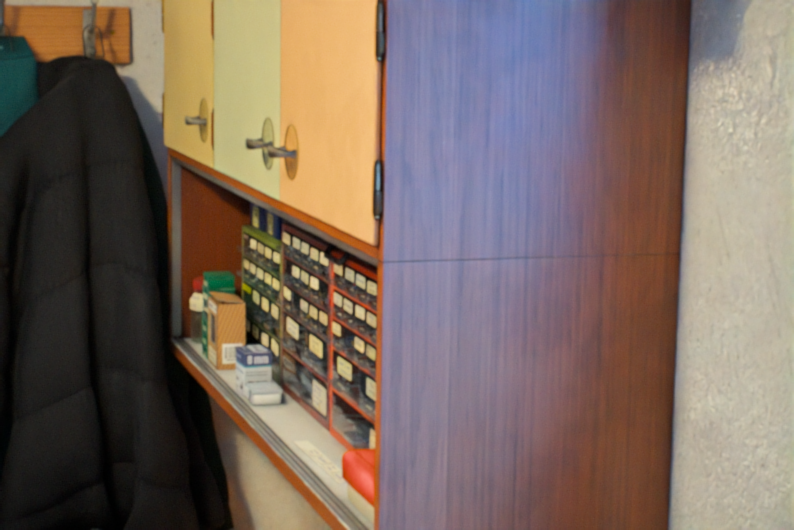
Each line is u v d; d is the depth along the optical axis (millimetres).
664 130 1777
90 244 2765
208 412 3009
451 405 1753
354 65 1754
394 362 1726
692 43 1767
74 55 2858
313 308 2329
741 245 1683
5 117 2814
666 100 1773
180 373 2939
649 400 1821
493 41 1705
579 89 1741
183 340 2858
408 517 1757
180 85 2674
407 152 1696
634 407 1817
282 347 2508
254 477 3138
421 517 1762
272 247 2556
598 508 1823
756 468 1668
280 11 2046
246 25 2221
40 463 2745
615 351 1800
